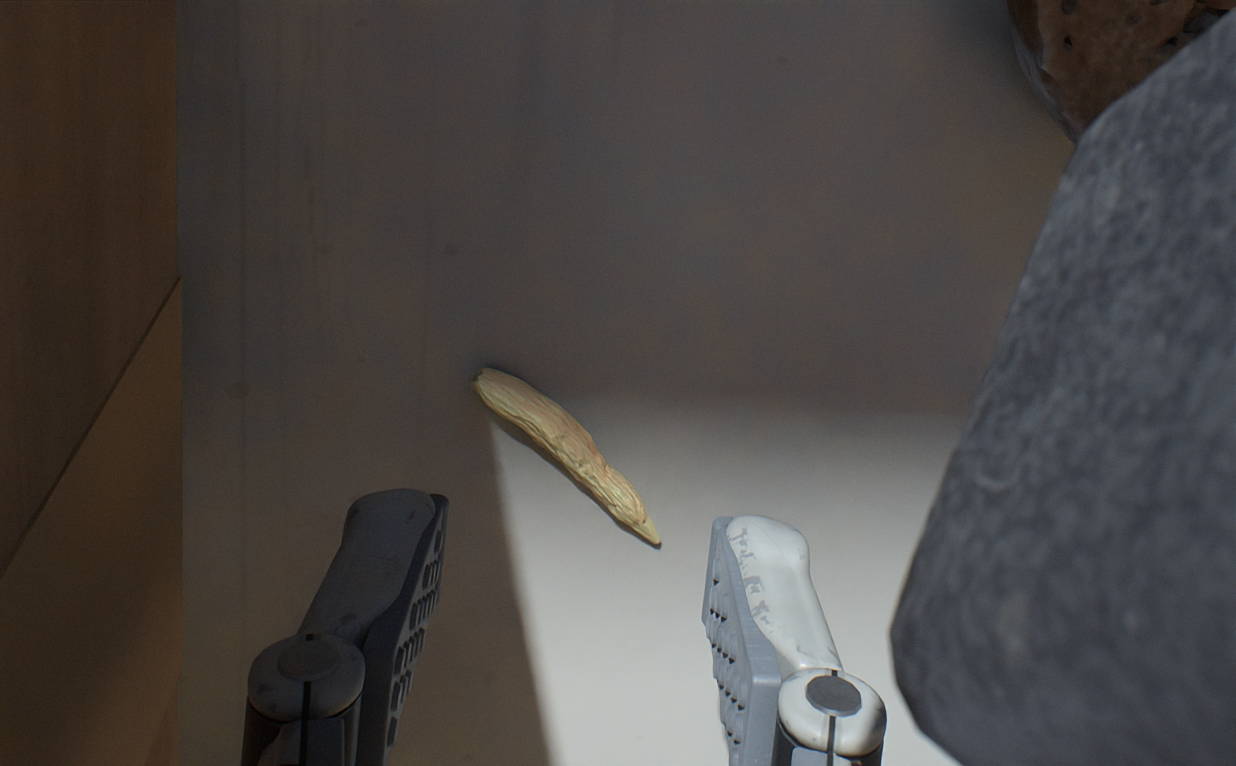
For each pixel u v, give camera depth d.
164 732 0.152
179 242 0.181
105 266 0.112
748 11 0.175
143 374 0.126
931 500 0.208
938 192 0.188
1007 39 0.180
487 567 0.206
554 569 0.207
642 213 0.185
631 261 0.188
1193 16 0.167
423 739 0.218
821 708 0.125
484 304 0.188
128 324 0.121
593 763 0.223
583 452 0.192
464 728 0.218
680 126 0.181
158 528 0.138
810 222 0.188
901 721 0.225
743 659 0.137
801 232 0.188
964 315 0.196
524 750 0.221
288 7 0.170
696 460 0.201
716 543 0.163
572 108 0.178
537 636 0.212
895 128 0.183
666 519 0.205
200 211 0.179
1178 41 0.166
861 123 0.183
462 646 0.211
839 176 0.185
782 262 0.190
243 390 0.190
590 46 0.175
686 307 0.191
